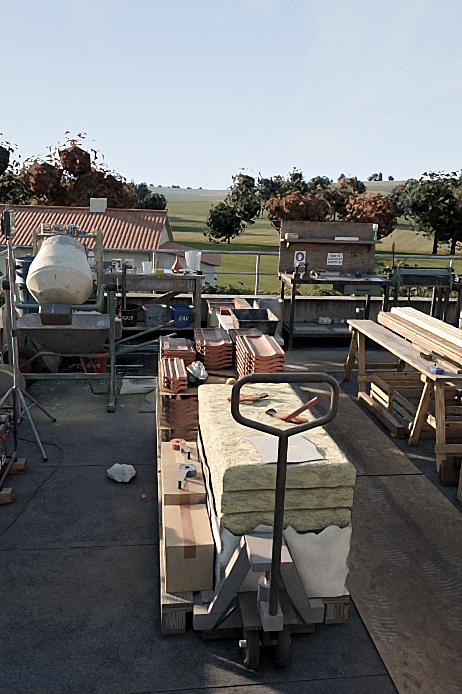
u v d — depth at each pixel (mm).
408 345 4895
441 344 4678
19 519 3334
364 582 2880
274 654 2379
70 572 2889
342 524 2509
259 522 2455
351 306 8002
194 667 2338
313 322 7806
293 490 2458
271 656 2408
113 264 7309
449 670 2357
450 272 7363
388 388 5112
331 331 7316
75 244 5044
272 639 2358
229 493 2418
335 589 2556
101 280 7435
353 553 3113
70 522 3323
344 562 2541
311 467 2438
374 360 6875
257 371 3734
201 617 2432
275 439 2686
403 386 5108
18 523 3294
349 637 2528
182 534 2582
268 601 2269
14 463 3852
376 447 4458
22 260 5928
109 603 2682
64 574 2872
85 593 2743
